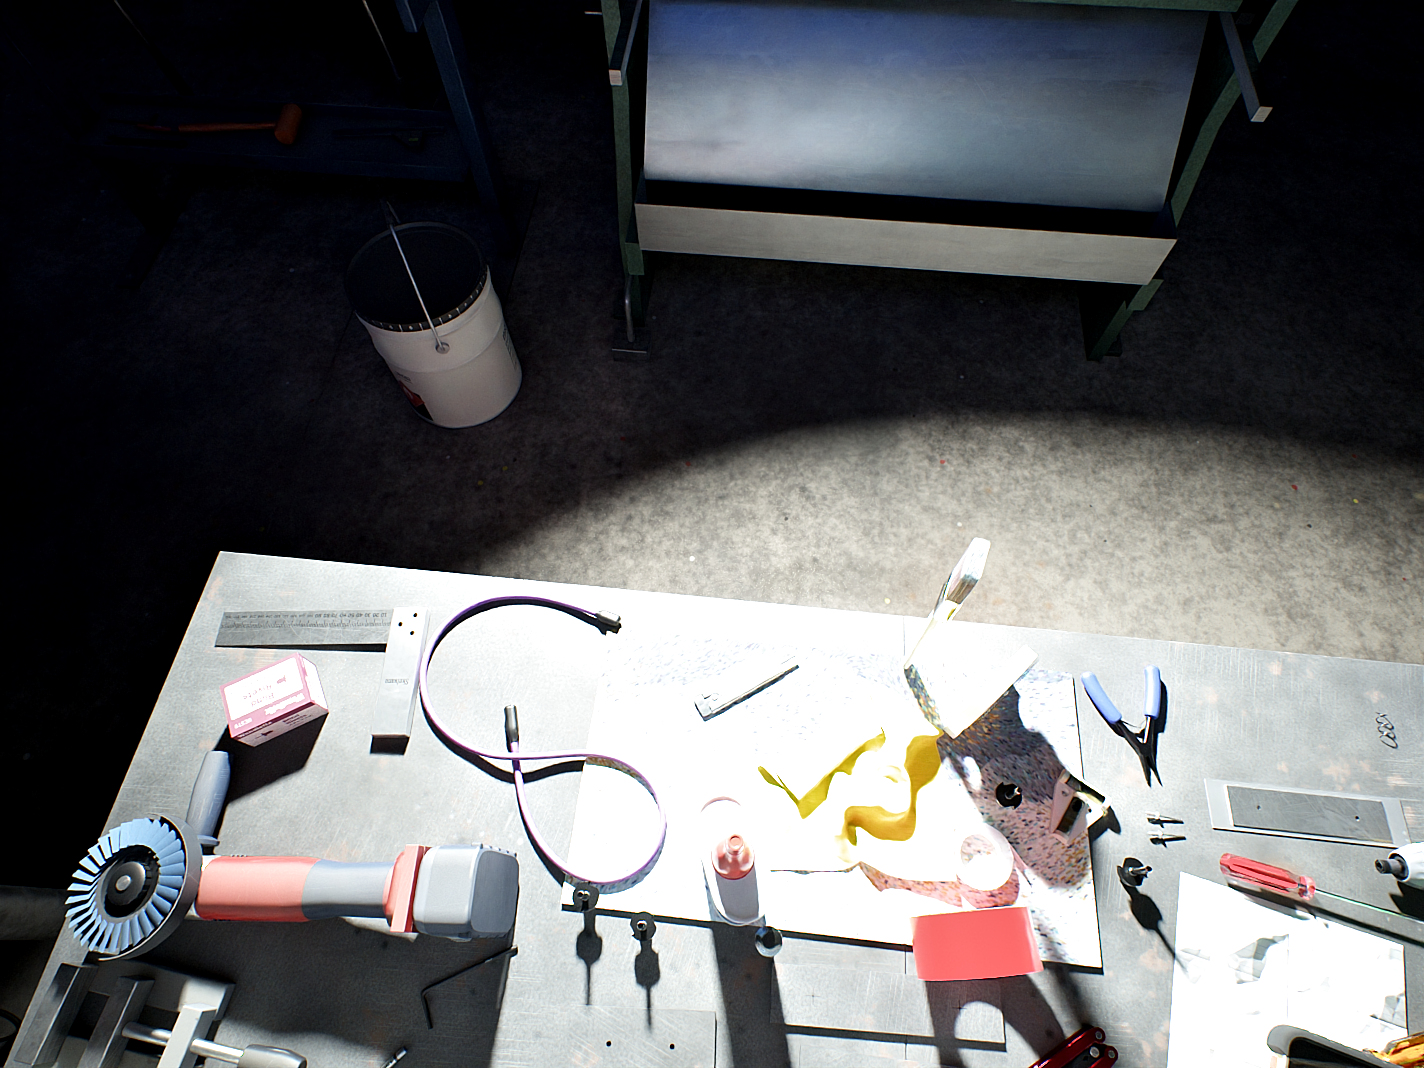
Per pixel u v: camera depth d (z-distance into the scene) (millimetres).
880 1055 739
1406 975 762
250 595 954
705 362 2210
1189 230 2409
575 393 2168
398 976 773
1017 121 1715
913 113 1727
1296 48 2792
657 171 1810
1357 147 2563
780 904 792
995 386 2161
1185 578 1902
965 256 1769
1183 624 1851
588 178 2545
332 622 931
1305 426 2090
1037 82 1688
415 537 1978
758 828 823
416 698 895
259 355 2241
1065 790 833
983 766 849
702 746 862
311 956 781
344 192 2531
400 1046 747
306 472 2066
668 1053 736
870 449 2076
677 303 2307
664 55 1731
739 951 778
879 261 1808
